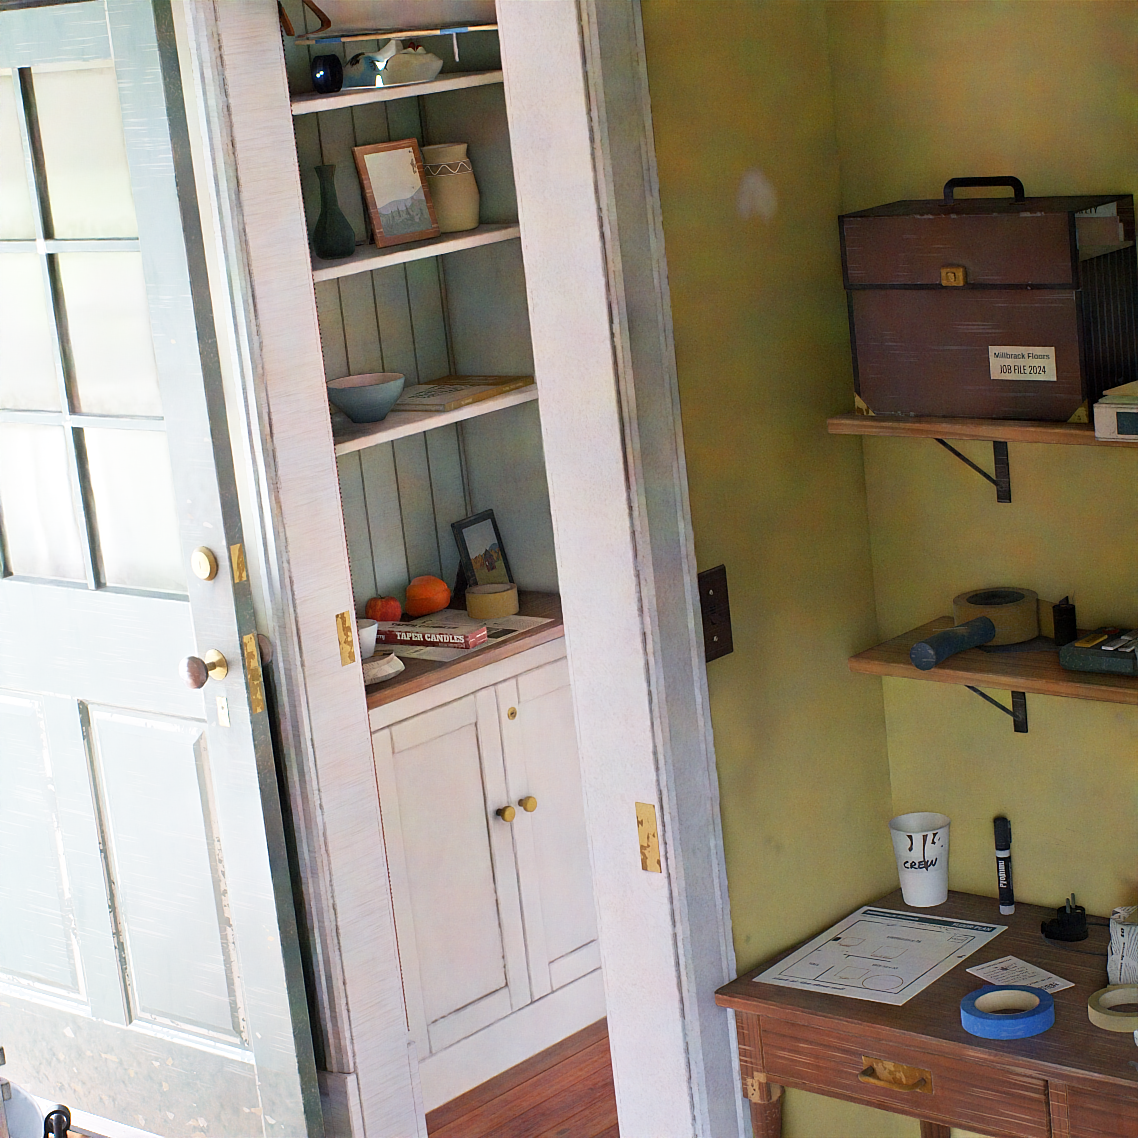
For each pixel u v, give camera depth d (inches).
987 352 129.64
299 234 176.46
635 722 134.21
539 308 131.94
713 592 136.23
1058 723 140.95
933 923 142.16
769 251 138.00
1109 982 131.98
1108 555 136.56
